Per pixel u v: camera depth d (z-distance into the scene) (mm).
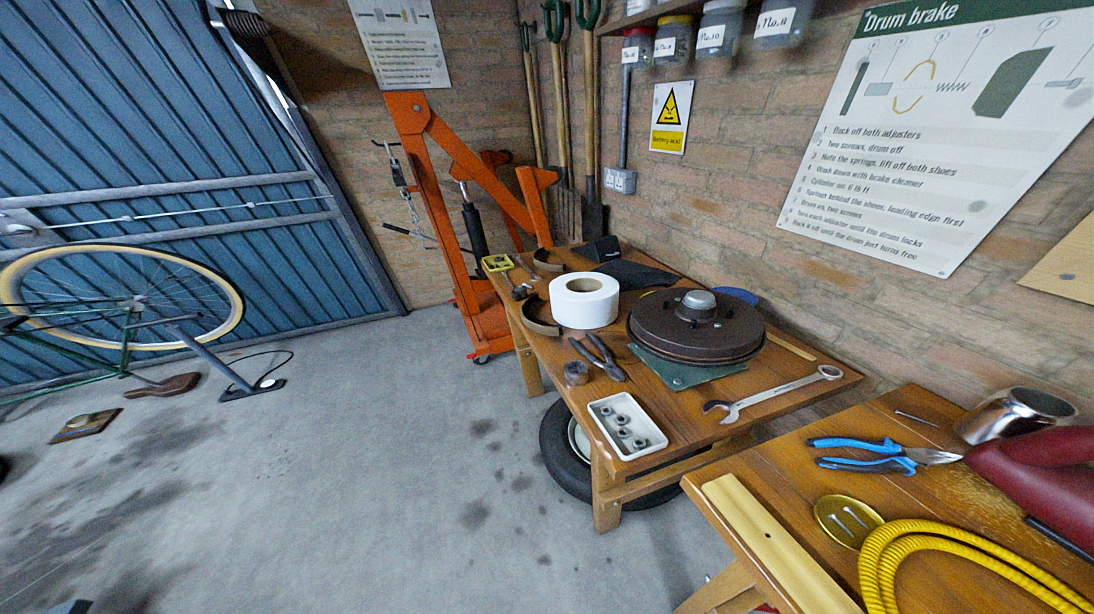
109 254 1552
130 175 1405
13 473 1356
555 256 1175
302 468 1316
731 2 584
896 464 462
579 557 1018
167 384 1715
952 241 498
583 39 1045
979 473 430
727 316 586
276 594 974
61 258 1503
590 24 1003
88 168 1351
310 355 1929
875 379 671
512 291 921
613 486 824
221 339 1972
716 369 650
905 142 507
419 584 979
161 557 1070
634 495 839
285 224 1690
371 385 1696
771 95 664
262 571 1025
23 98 1196
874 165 550
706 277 1010
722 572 533
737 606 627
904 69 481
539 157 1753
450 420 1484
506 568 1003
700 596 662
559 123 1402
